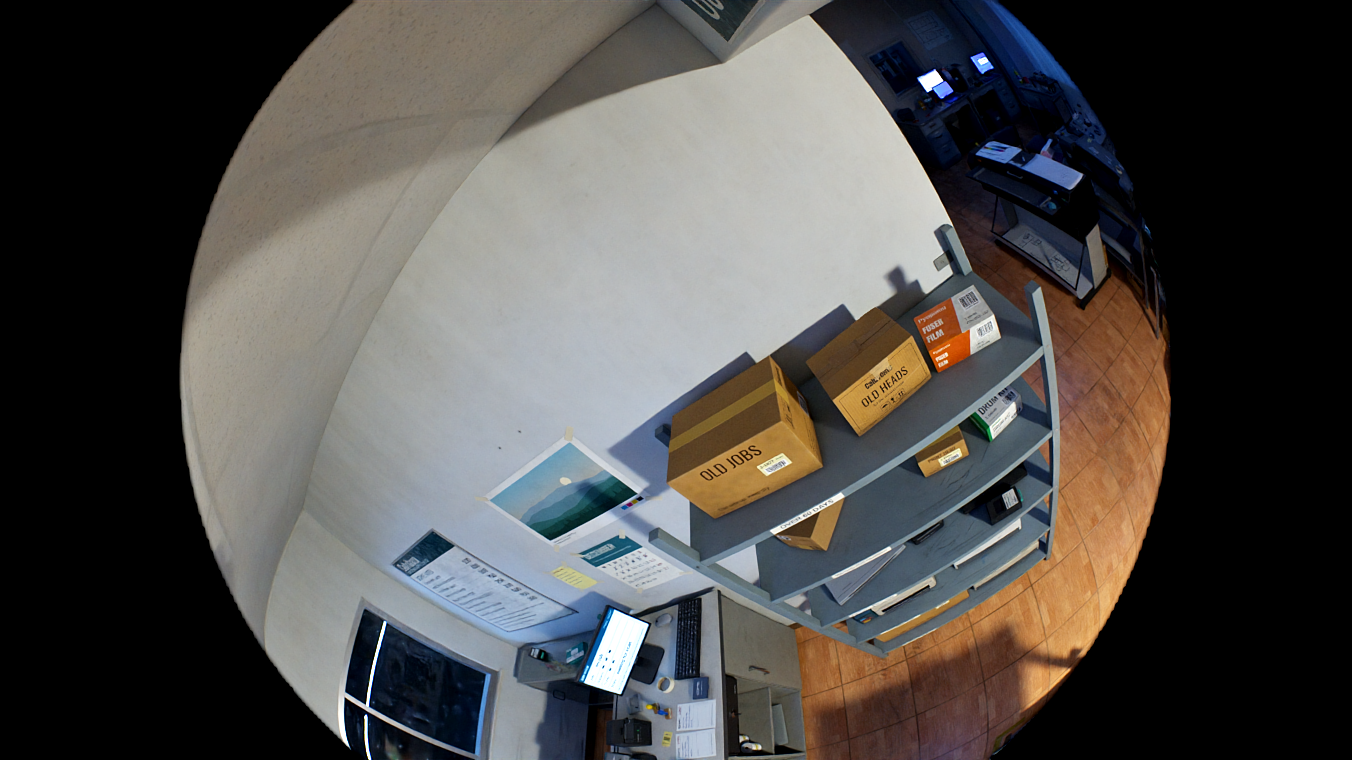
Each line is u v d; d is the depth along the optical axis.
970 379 0.856
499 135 0.892
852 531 1.232
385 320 1.198
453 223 1.039
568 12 0.490
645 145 0.948
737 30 0.486
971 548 1.178
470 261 1.105
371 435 1.486
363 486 1.684
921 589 1.491
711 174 0.989
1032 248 2.599
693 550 1.116
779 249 1.094
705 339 1.245
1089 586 1.007
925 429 0.879
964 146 4.237
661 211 1.044
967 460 1.074
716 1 0.421
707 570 1.126
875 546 1.134
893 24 3.745
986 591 1.541
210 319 0.204
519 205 1.024
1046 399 0.838
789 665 1.972
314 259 0.465
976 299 0.877
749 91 0.864
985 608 1.552
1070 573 1.205
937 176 4.503
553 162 0.965
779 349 1.261
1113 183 1.071
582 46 0.724
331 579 1.824
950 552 1.237
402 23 0.206
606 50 0.802
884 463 0.909
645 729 1.468
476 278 1.134
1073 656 0.726
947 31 3.552
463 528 1.791
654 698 1.642
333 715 0.956
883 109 0.858
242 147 0.102
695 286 1.156
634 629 1.859
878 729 1.447
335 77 0.189
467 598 2.232
